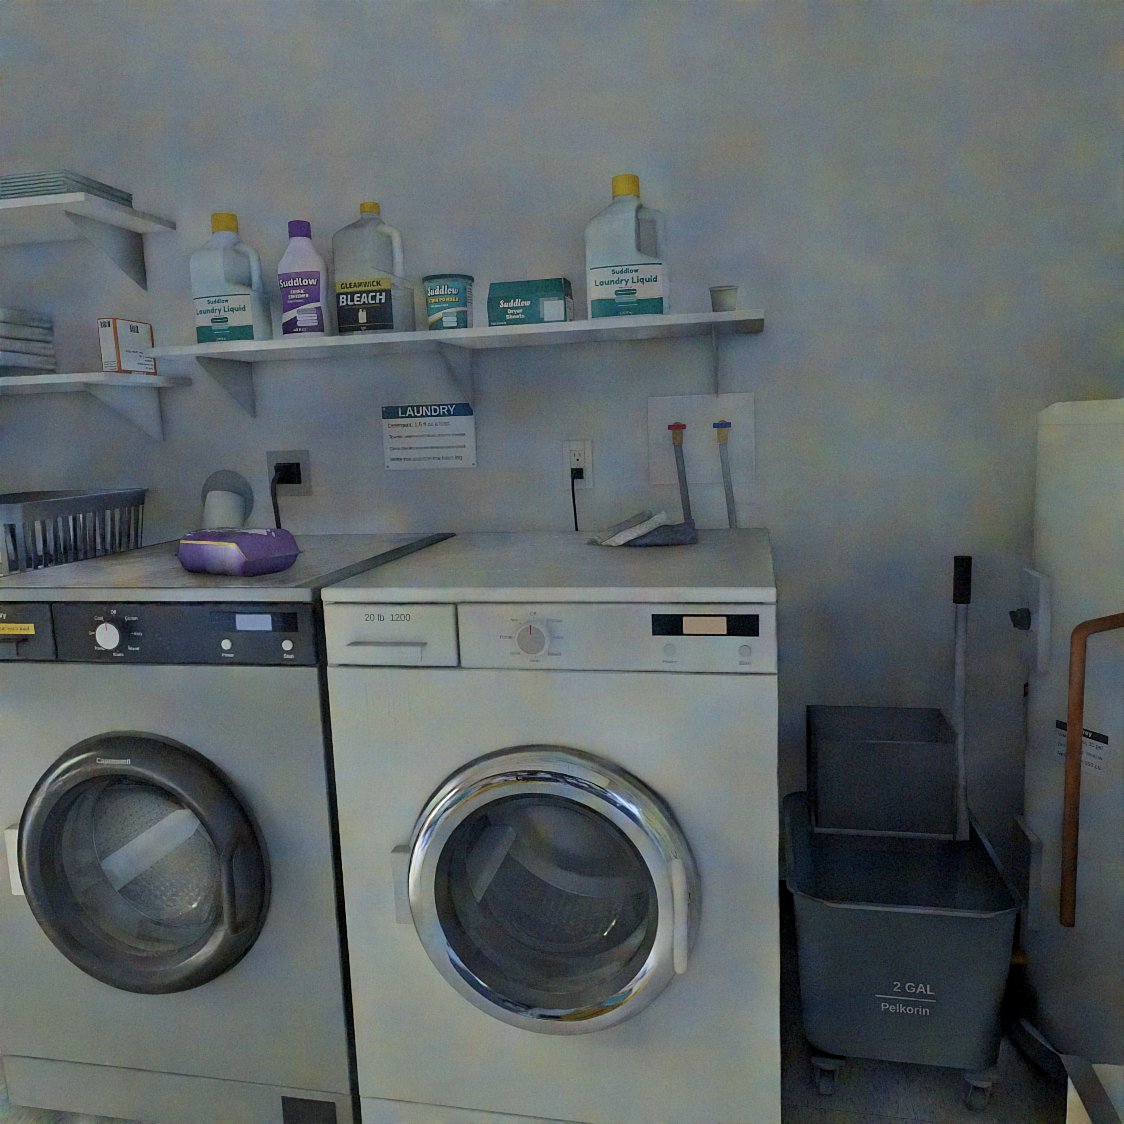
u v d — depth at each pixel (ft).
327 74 7.019
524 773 4.339
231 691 4.774
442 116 6.886
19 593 4.946
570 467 7.069
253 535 4.942
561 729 4.426
